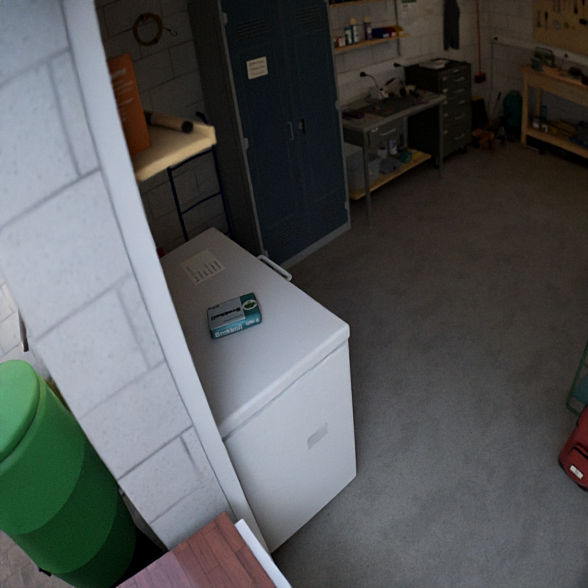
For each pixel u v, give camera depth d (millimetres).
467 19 4299
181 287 1757
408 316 2711
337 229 3489
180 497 1092
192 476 1094
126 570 1446
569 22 3628
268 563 1014
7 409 1008
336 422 1619
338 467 1774
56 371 735
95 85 604
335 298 2954
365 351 2554
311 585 1605
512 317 2538
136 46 2302
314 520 1833
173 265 1897
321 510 1865
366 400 2290
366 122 3154
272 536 1649
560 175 3893
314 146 3008
